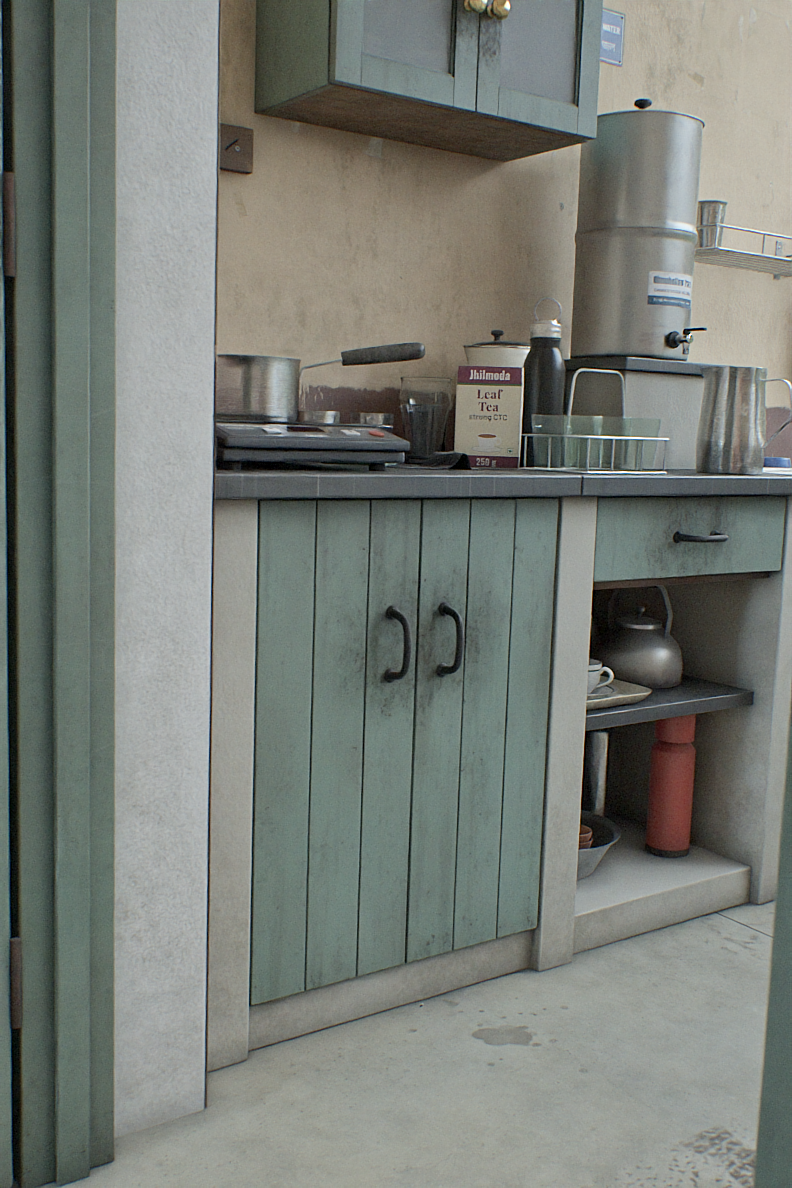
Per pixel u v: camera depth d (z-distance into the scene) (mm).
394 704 1723
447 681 1773
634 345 2230
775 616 2199
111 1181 1383
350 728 1685
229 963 1616
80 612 1297
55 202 1228
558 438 2071
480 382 2016
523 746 1875
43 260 1240
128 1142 1458
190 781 1463
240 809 1595
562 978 1935
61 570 1280
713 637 2319
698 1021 1807
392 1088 1597
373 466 1717
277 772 1626
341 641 1658
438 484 1675
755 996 1895
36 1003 1338
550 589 1866
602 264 2237
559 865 1948
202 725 1463
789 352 2864
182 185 1362
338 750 1678
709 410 2116
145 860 1442
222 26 1959
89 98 1245
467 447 2032
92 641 1322
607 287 2235
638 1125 1530
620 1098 1591
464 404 2024
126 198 1327
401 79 1873
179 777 1454
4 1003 1313
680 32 2534
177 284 1373
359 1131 1497
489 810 1852
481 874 1859
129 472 1369
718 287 2698
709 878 2203
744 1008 1854
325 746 1665
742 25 2635
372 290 2184
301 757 1644
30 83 1210
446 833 1809
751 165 2708
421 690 1747
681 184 2209
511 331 2378
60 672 1293
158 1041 1484
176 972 1486
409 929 1791
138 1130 1483
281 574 1590
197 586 1436
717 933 2131
